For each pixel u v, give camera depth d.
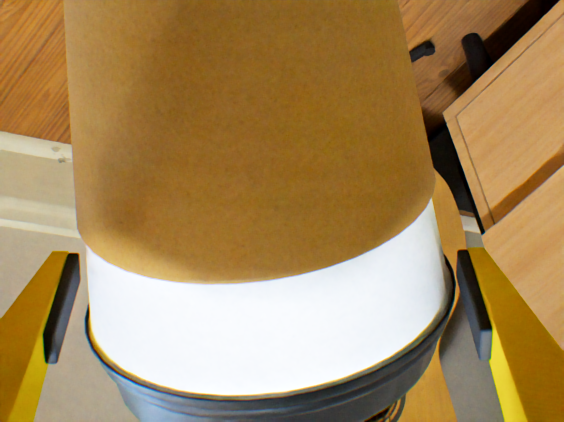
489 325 0.229
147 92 0.220
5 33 1.760
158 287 0.230
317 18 0.219
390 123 0.231
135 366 0.239
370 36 0.226
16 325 0.225
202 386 0.232
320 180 0.223
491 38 2.021
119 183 0.228
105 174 0.230
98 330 0.248
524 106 1.827
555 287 1.678
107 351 0.245
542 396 0.202
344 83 0.223
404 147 0.235
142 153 0.223
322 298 0.229
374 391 0.239
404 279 0.238
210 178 0.221
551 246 1.697
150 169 0.223
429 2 1.921
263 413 0.232
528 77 1.831
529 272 1.716
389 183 0.232
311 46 0.219
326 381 0.232
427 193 0.243
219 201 0.221
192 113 0.218
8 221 1.861
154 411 0.243
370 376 0.234
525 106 1.826
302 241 0.224
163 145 0.221
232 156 0.219
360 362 0.234
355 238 0.228
